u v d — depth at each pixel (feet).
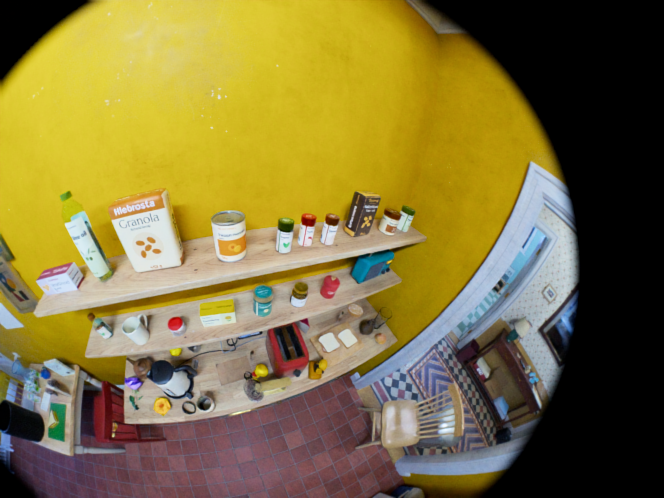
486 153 0.812
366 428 3.632
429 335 2.366
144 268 1.395
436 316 2.266
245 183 1.635
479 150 0.898
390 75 0.943
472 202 1.325
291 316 2.321
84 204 1.171
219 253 1.525
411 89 1.045
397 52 0.674
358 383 4.631
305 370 2.796
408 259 2.819
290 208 1.970
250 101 1.106
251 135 1.329
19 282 1.098
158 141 1.123
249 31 0.608
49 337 1.967
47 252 1.218
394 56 0.730
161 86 0.806
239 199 1.732
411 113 1.311
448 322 1.960
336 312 3.737
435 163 1.718
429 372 4.542
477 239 1.381
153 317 2.231
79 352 2.519
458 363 4.393
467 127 0.895
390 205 2.379
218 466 3.022
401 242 1.953
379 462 2.637
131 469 2.364
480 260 1.376
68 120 0.619
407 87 1.032
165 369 2.083
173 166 1.316
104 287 1.284
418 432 2.212
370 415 3.930
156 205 1.083
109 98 0.691
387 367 3.453
